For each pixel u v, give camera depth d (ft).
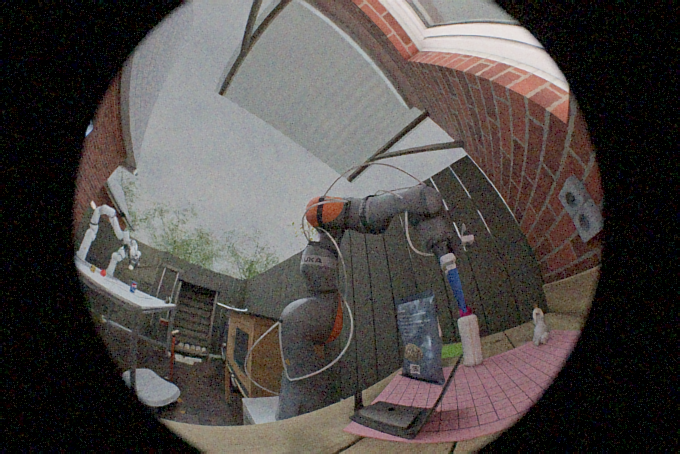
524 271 1.221
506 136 0.946
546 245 0.836
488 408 0.202
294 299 4.954
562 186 0.441
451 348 1.295
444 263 1.093
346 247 4.135
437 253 1.266
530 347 0.422
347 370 2.509
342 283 3.717
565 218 0.478
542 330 0.394
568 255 0.471
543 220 0.821
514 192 1.302
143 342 3.074
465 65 0.886
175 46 3.597
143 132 5.353
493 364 0.534
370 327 2.682
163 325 4.896
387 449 0.198
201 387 2.596
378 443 0.239
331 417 0.451
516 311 1.113
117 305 2.923
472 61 0.820
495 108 0.854
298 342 1.256
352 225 1.791
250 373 1.876
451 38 0.931
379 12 1.218
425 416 0.321
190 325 6.188
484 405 0.234
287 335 1.290
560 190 0.476
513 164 1.068
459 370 0.689
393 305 2.572
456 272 1.037
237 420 1.742
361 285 3.290
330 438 0.289
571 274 0.419
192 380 2.736
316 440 0.272
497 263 1.576
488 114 1.030
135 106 3.166
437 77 1.481
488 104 0.918
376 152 4.197
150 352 2.747
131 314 3.517
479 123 1.335
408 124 3.621
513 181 1.223
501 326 1.186
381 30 1.497
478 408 0.237
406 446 0.192
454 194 2.486
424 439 0.198
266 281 7.467
